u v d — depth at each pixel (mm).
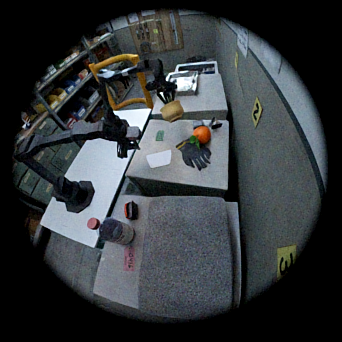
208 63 1868
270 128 427
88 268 1266
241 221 715
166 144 847
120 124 1042
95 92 2173
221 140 785
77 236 658
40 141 442
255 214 526
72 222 707
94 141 1058
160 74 656
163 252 452
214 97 1022
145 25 2555
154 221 498
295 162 290
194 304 351
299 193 268
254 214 537
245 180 700
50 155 1511
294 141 295
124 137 537
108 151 961
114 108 2136
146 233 488
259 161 521
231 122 1151
